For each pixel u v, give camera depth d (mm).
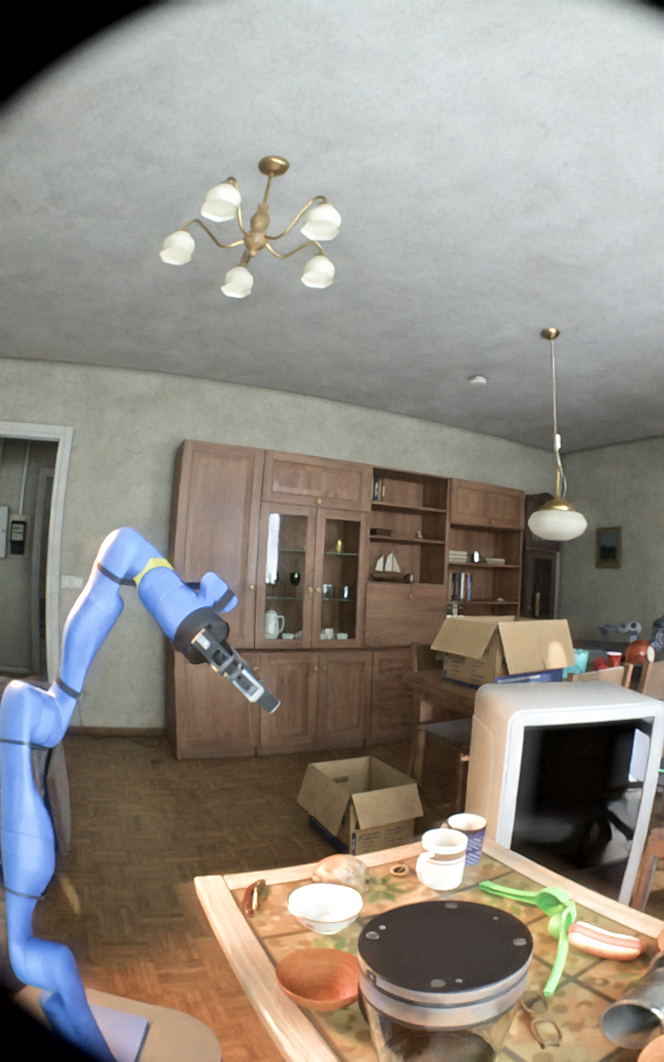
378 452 4366
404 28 845
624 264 1925
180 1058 546
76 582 3126
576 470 5317
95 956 1038
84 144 1131
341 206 1714
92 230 1660
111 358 3103
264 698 696
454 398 3996
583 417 4187
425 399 4060
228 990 1064
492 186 1548
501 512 4510
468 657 2338
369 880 827
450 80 1045
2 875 1258
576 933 594
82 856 1613
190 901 1514
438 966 341
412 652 2802
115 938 1167
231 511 3347
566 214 1653
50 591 3020
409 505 4066
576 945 588
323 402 4120
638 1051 352
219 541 3303
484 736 1582
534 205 1629
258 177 1505
